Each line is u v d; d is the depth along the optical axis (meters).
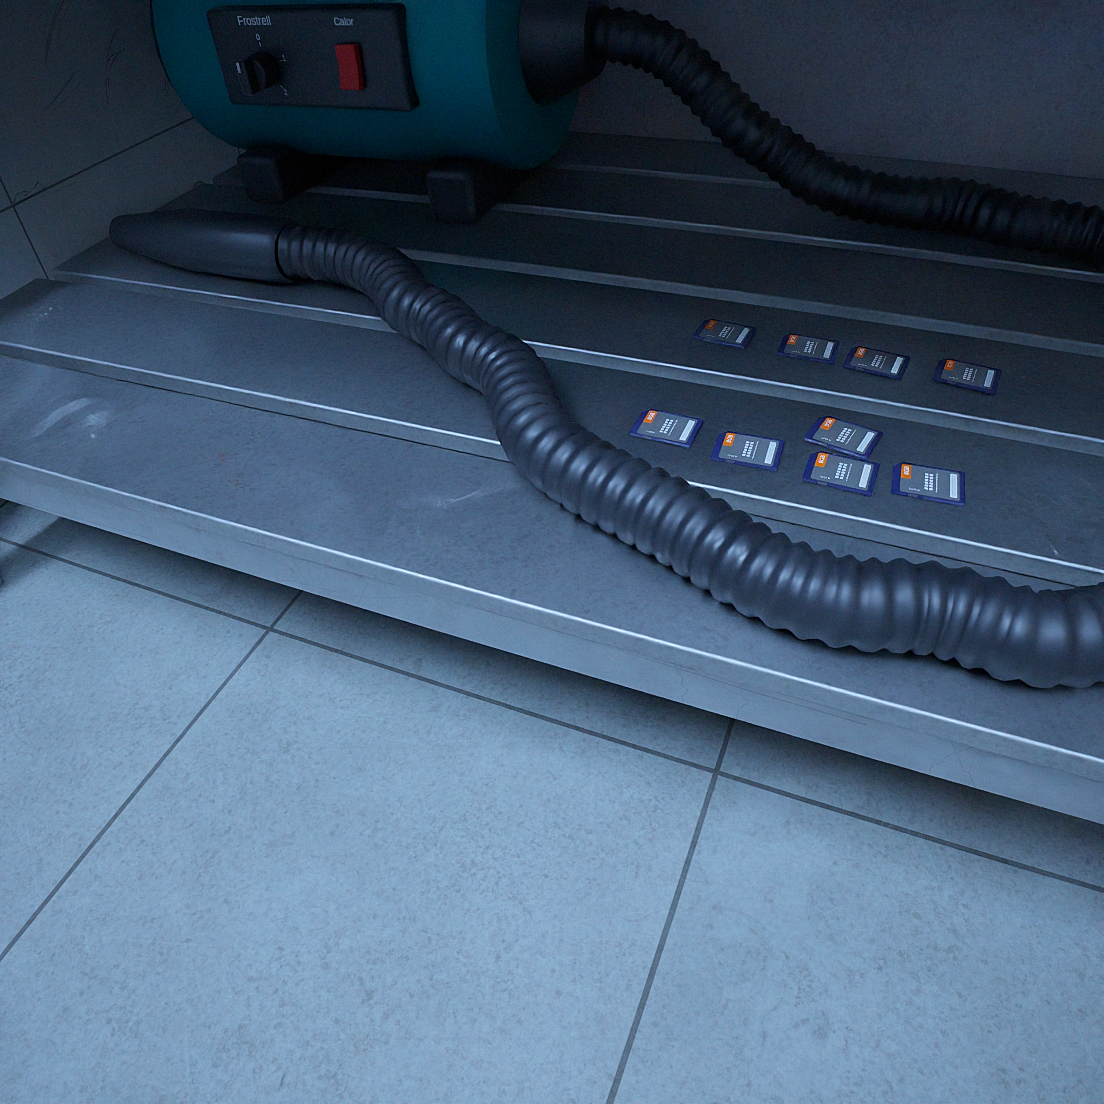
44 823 0.491
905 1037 0.380
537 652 0.364
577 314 0.509
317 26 0.538
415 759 0.510
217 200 0.699
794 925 0.422
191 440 0.437
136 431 0.447
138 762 0.519
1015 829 0.451
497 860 0.459
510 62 0.546
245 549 0.405
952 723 0.284
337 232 0.528
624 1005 0.400
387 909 0.442
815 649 0.311
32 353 0.530
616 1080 0.376
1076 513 0.355
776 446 0.398
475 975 0.415
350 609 0.605
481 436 0.422
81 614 0.618
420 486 0.396
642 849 0.458
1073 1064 0.365
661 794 0.482
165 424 0.450
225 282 0.577
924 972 0.401
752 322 0.489
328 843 0.472
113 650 0.590
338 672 0.563
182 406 0.462
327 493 0.397
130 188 0.823
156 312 0.551
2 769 0.520
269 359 0.493
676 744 0.506
